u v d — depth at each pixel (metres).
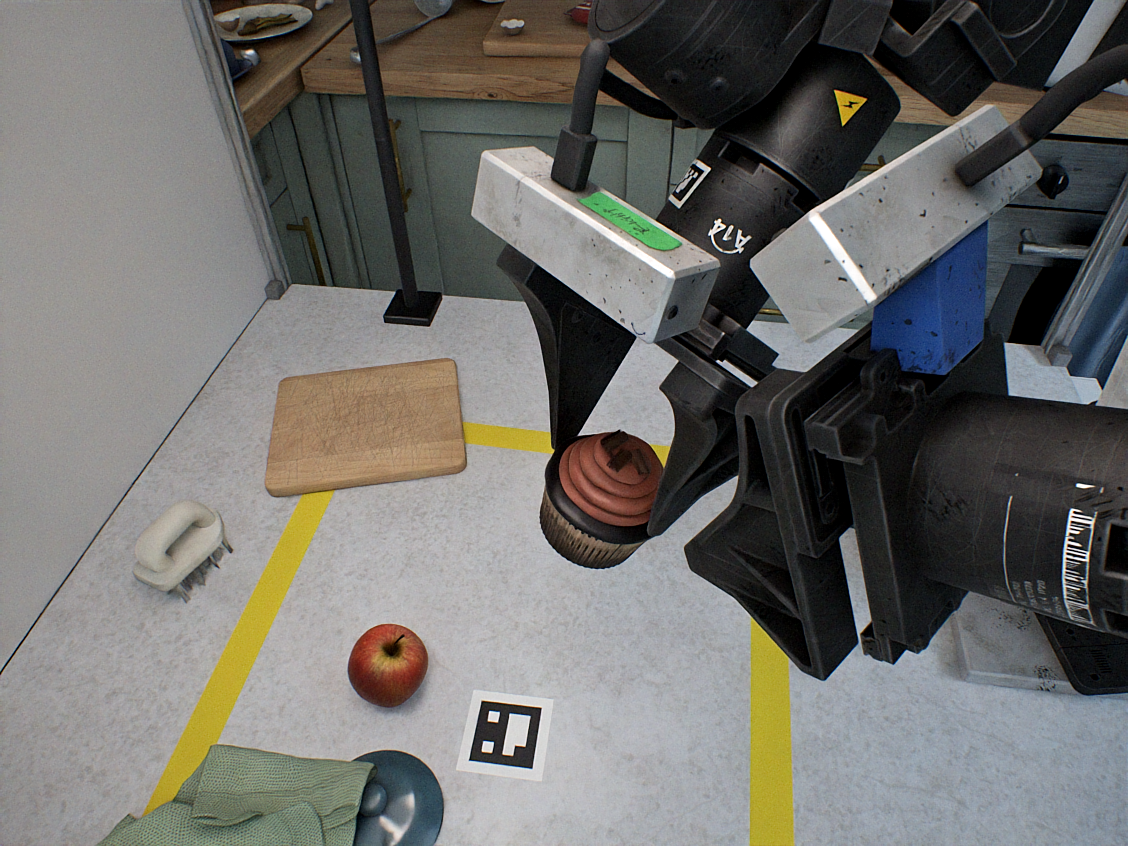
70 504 0.698
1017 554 0.188
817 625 0.235
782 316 1.450
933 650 0.631
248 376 0.900
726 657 0.632
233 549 0.721
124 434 0.762
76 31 0.644
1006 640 0.617
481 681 0.622
